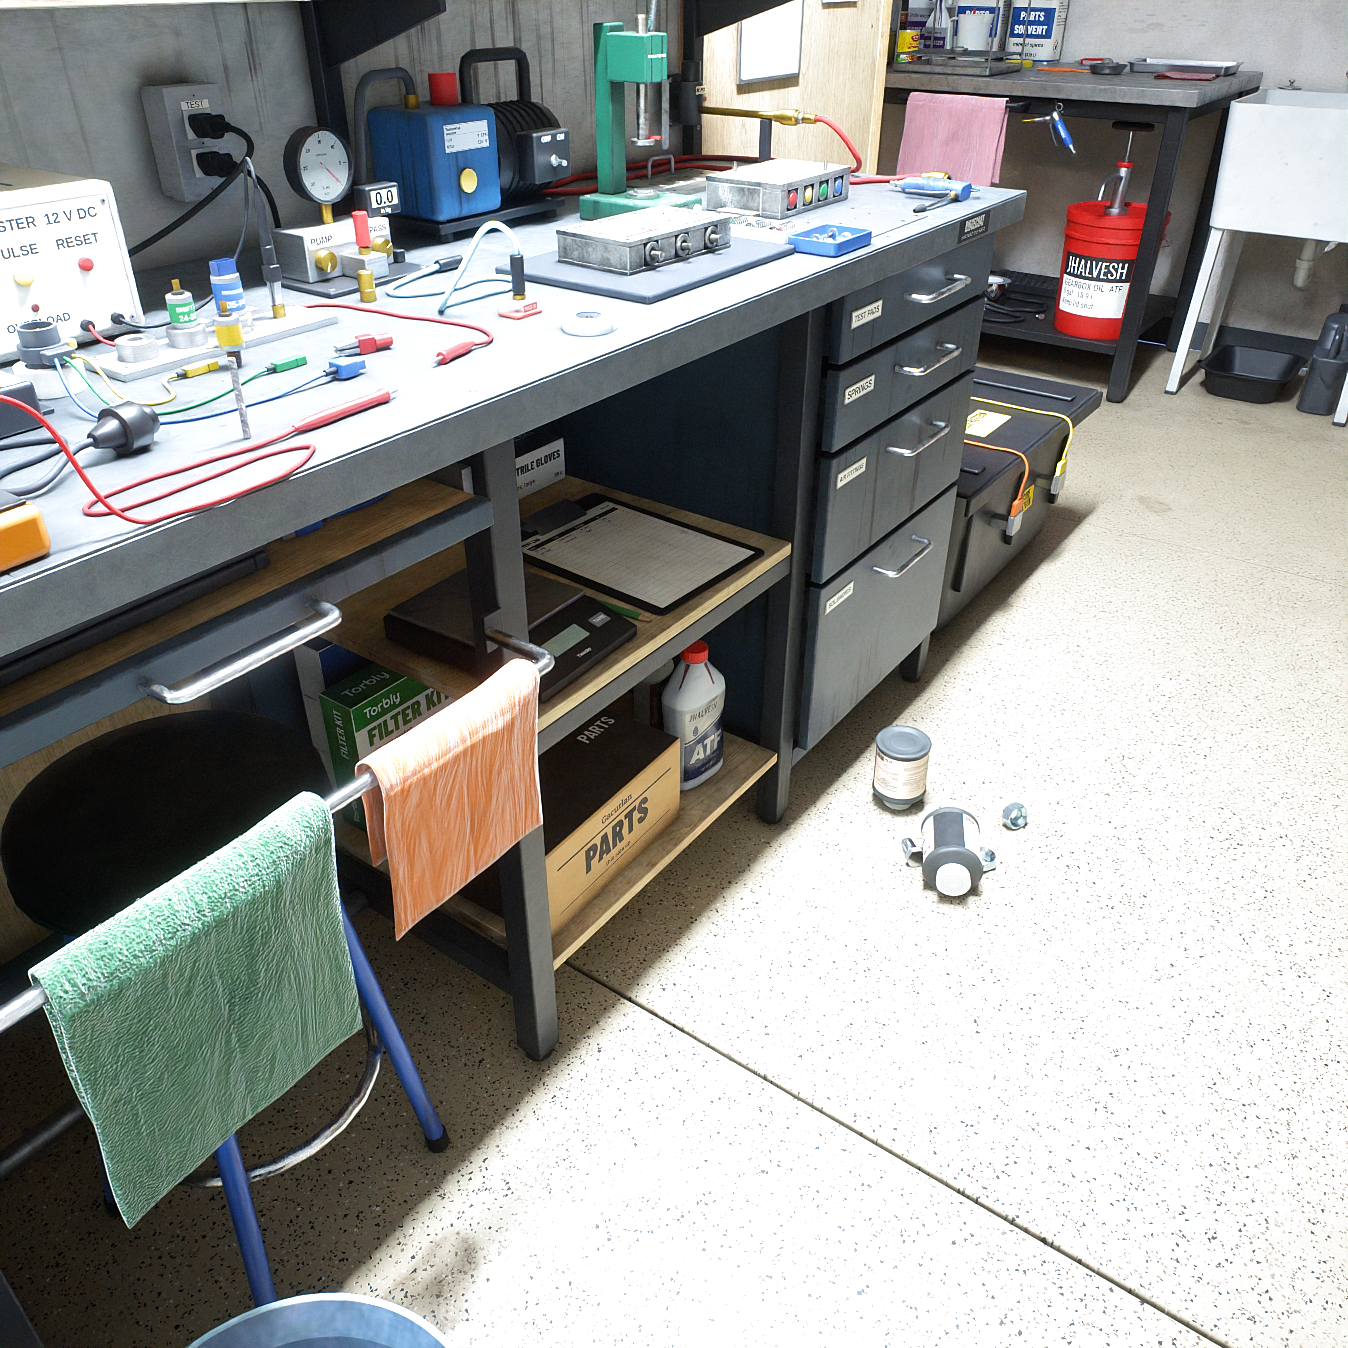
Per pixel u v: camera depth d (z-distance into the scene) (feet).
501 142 4.706
